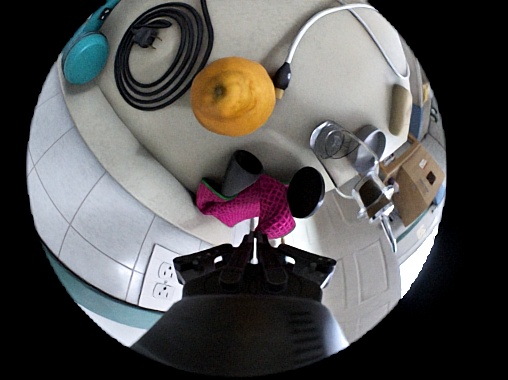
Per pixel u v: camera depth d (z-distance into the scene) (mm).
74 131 55
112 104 114
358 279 276
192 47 79
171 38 67
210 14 51
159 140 159
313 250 750
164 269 115
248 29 64
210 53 85
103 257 53
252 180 137
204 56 84
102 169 101
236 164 129
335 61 66
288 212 137
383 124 87
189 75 101
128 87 97
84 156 74
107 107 107
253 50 81
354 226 608
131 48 61
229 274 50
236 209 199
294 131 133
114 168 111
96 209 76
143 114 131
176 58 83
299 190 155
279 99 112
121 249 83
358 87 75
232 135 89
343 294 273
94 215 70
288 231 139
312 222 947
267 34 66
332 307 239
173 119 137
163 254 130
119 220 102
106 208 90
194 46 78
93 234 57
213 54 86
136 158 149
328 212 891
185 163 184
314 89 96
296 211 146
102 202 88
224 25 62
